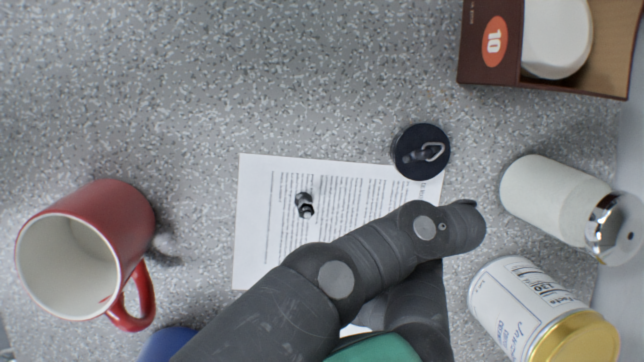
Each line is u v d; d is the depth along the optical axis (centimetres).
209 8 30.7
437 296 15.2
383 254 13.9
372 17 32.3
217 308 37.6
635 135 38.3
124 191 31.3
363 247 13.9
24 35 29.0
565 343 27.6
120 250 25.7
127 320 27.7
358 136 34.8
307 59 32.6
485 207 38.1
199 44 31.3
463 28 32.9
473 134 36.0
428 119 35.2
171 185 34.0
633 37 26.1
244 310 11.7
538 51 28.6
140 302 32.0
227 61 31.9
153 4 30.0
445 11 32.8
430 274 16.7
